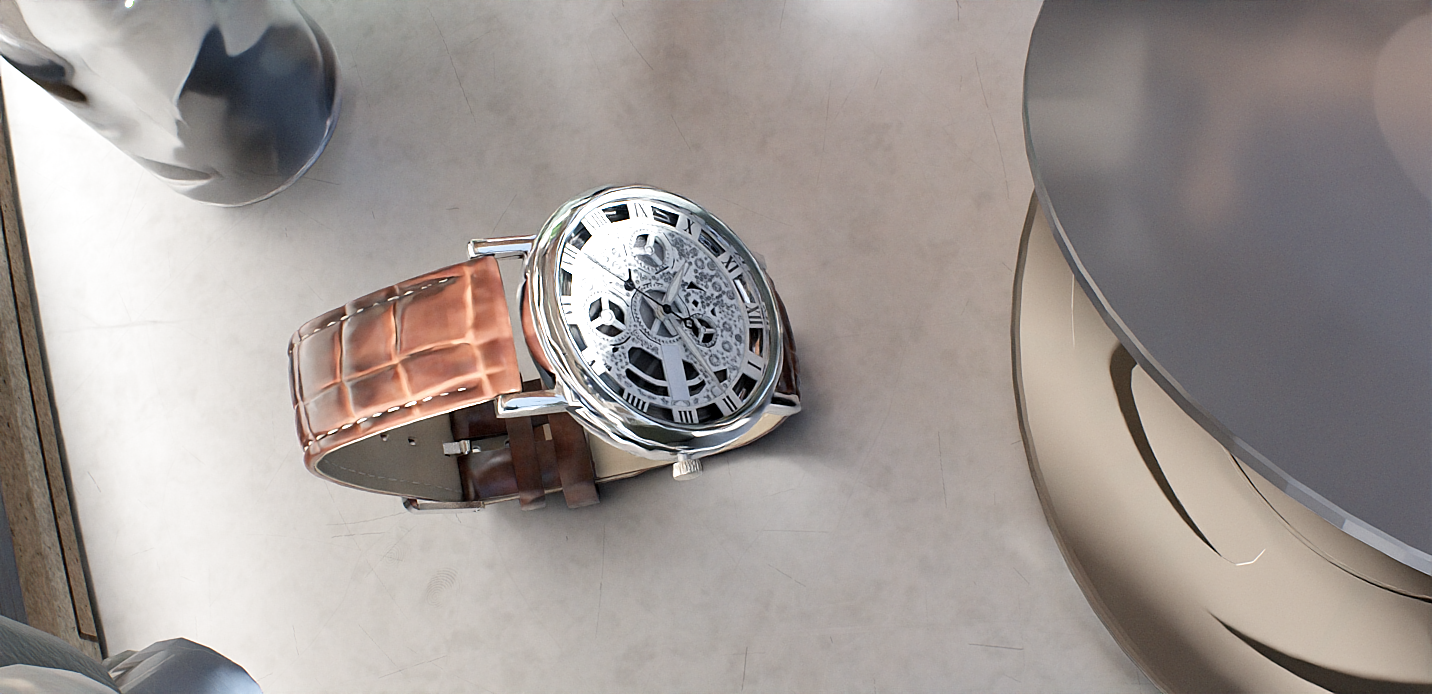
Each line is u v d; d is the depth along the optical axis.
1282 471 0.183
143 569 0.315
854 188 0.305
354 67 0.334
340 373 0.252
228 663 0.125
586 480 0.292
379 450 0.280
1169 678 0.249
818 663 0.284
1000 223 0.298
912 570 0.285
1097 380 0.266
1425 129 0.215
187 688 0.119
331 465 0.266
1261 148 0.213
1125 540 0.256
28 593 0.449
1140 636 0.252
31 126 0.348
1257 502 0.256
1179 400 0.191
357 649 0.302
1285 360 0.192
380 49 0.333
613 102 0.319
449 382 0.246
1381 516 0.179
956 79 0.306
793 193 0.307
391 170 0.326
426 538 0.305
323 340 0.254
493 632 0.298
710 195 0.310
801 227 0.305
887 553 0.287
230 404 0.320
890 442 0.292
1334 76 0.222
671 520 0.296
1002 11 0.308
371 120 0.330
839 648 0.284
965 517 0.286
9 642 0.075
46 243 0.339
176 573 0.313
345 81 0.333
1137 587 0.254
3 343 0.485
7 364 0.483
